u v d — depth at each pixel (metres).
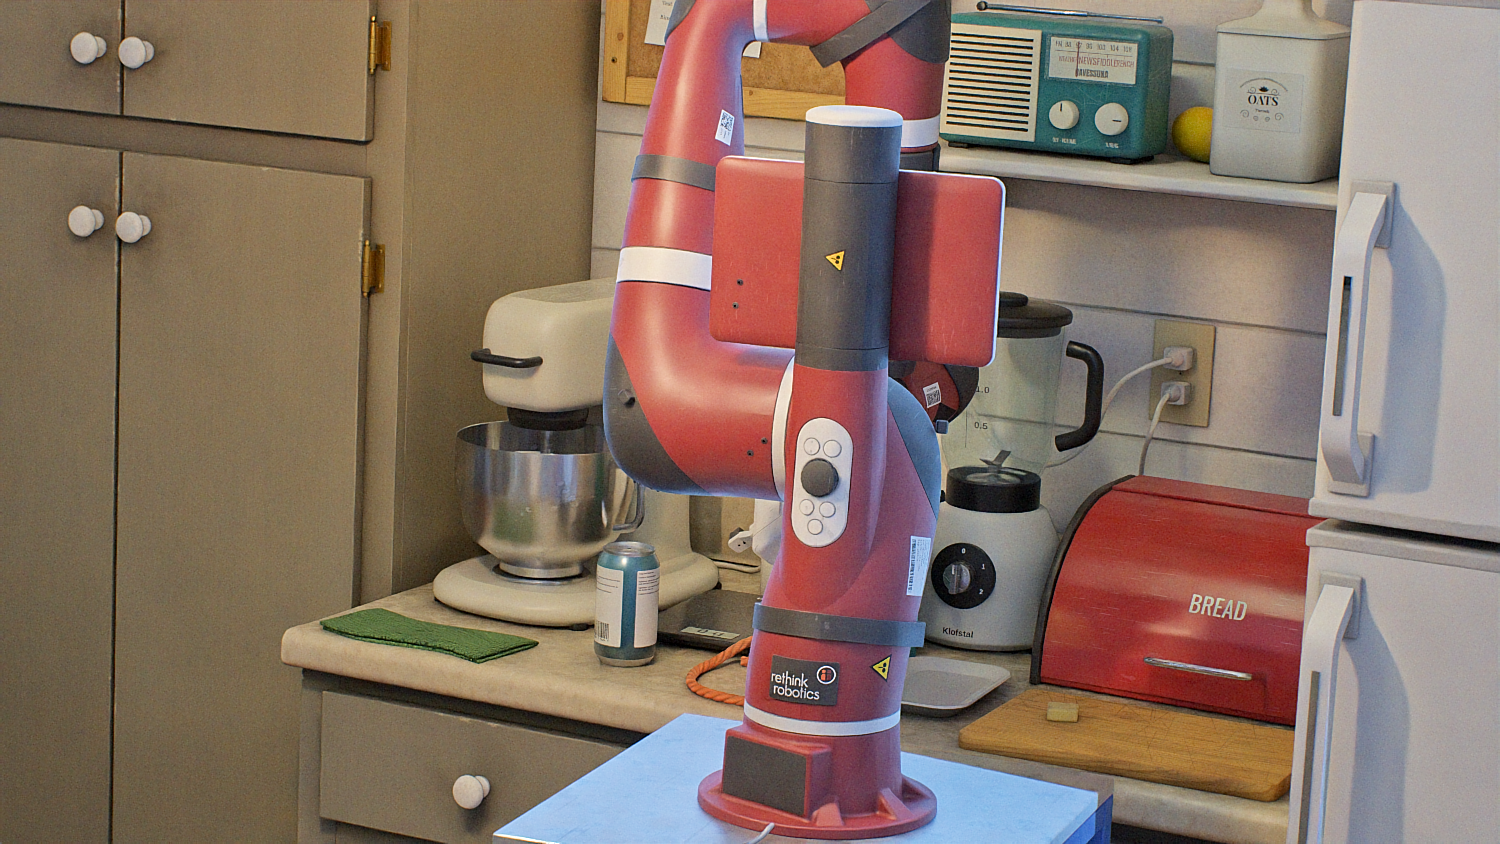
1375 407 2.940
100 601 4.003
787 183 2.945
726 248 2.972
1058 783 3.109
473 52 3.844
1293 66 3.530
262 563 3.887
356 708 3.633
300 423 3.836
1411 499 2.937
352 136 3.751
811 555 2.918
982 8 3.773
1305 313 3.737
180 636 3.956
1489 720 2.932
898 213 2.918
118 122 3.918
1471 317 2.890
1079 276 3.853
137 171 3.891
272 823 3.932
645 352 3.036
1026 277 3.883
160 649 3.972
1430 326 2.908
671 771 3.086
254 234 3.829
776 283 2.961
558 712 3.499
